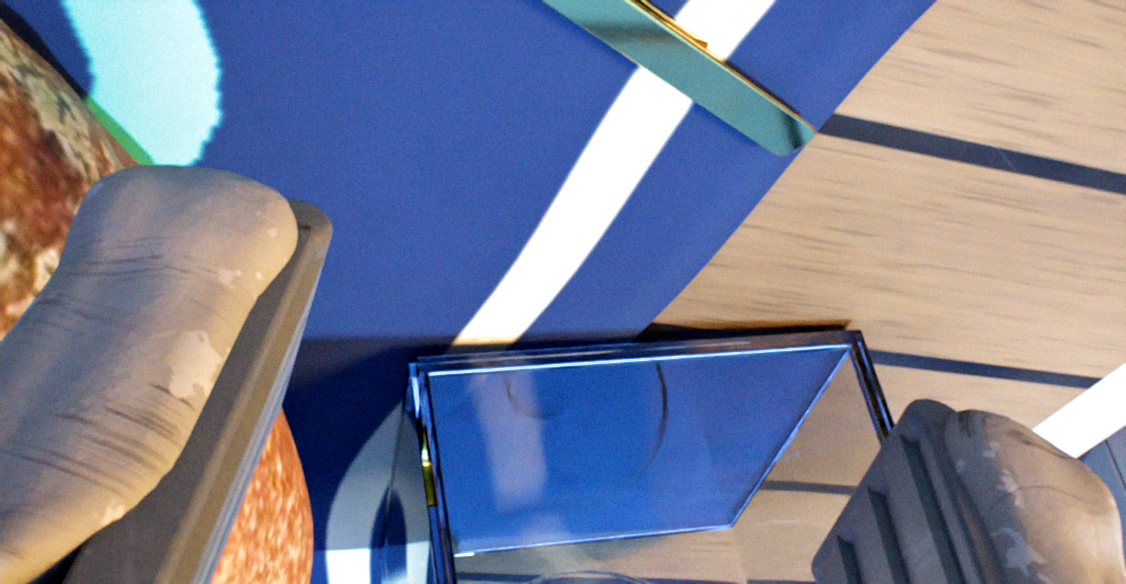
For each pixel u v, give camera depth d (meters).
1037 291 0.221
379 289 0.192
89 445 0.055
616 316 0.207
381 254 0.186
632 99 0.165
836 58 0.164
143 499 0.055
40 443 0.054
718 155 0.177
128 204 0.070
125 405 0.057
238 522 0.146
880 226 0.199
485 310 0.201
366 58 0.154
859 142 0.181
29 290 0.118
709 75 0.158
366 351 0.206
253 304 0.068
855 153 0.183
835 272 0.208
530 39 0.154
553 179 0.176
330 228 0.077
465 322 0.203
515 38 0.154
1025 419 0.263
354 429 0.226
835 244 0.201
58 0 0.141
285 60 0.152
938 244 0.205
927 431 0.080
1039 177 0.194
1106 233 0.209
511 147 0.170
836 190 0.190
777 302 0.213
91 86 0.152
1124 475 1.476
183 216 0.070
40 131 0.125
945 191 0.194
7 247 0.117
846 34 0.161
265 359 0.066
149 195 0.071
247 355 0.064
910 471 0.079
